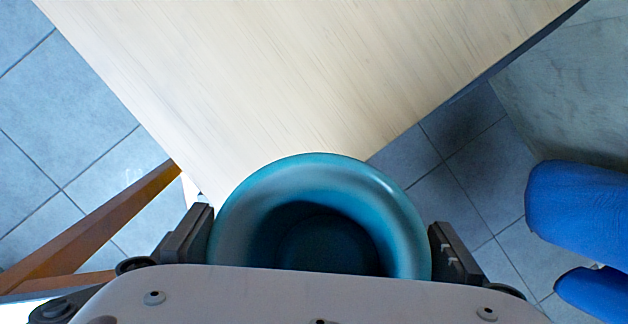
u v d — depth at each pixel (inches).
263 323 2.99
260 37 10.58
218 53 10.61
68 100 43.01
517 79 39.71
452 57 11.08
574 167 32.51
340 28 10.67
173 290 3.30
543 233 32.75
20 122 43.22
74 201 45.89
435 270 5.80
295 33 10.62
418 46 10.94
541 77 35.85
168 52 10.51
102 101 43.30
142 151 44.99
